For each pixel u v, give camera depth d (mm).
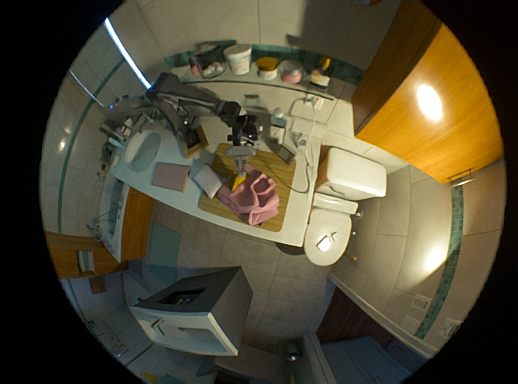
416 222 495
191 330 509
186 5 123
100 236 790
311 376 443
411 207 562
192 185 645
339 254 944
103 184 952
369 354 560
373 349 626
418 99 154
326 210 1021
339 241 963
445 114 125
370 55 233
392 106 213
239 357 625
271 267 1338
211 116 726
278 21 219
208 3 141
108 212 1015
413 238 484
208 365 436
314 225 992
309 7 156
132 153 769
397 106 205
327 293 1255
